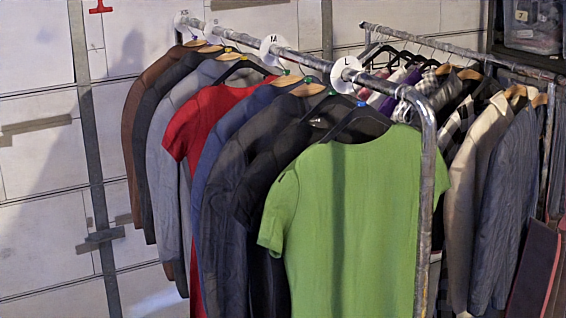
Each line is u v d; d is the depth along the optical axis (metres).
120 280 3.133
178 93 2.080
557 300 2.108
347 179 1.541
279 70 2.240
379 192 1.603
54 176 2.831
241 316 1.836
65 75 2.730
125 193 3.023
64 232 2.926
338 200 1.550
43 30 2.632
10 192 2.755
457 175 2.116
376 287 1.703
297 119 1.708
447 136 2.232
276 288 1.705
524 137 2.020
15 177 2.748
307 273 1.565
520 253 2.215
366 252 1.637
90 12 2.236
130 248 3.111
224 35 2.109
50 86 2.715
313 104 1.722
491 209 2.010
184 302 3.344
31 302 2.943
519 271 2.142
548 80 2.021
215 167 1.662
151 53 2.886
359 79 1.480
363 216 1.599
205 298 1.775
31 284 2.920
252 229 1.618
